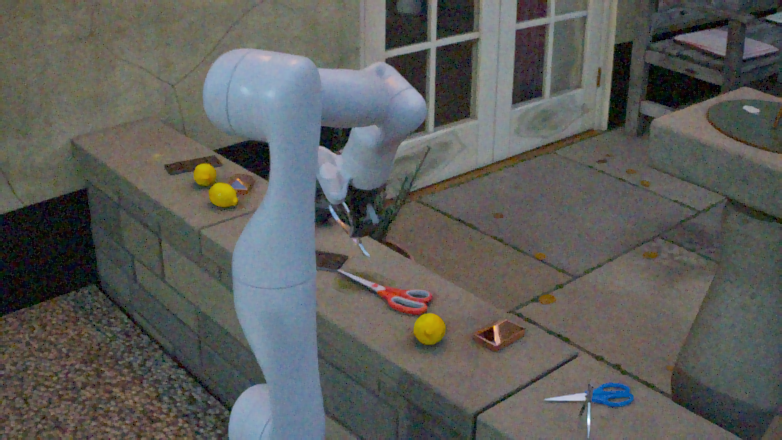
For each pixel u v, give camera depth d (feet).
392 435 5.273
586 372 4.775
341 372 5.533
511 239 10.164
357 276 5.692
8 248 7.794
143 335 7.773
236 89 2.940
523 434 4.319
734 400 5.368
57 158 7.849
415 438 5.114
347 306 5.375
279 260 3.159
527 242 10.102
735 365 5.323
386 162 4.270
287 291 3.215
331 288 5.558
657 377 7.802
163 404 6.909
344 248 6.019
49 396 6.921
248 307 3.254
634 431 4.317
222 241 6.091
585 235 10.261
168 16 8.105
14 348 7.504
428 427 4.971
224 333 6.659
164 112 8.438
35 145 7.658
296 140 2.991
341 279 5.657
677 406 4.485
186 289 6.929
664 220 10.621
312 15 9.170
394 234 10.249
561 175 11.777
